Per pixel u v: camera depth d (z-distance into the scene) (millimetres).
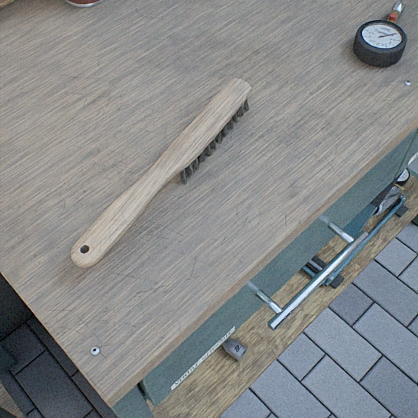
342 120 601
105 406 1247
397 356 1300
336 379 1272
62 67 656
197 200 544
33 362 1307
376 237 1290
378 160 597
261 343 1151
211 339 577
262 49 668
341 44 671
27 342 1335
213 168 566
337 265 606
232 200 543
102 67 655
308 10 709
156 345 461
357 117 603
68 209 540
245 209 537
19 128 602
